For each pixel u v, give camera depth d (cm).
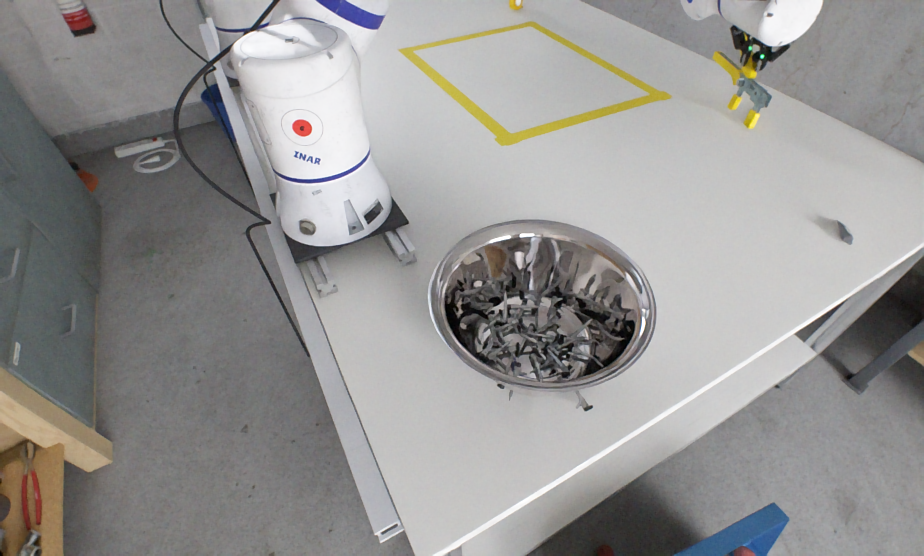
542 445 53.8
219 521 119.6
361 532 118.1
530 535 97.2
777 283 71.3
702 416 115.7
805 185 89.1
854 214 82.9
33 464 110.7
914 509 119.7
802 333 161.0
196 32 233.8
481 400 57.8
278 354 155.7
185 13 226.1
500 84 119.3
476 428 55.3
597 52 134.1
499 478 51.2
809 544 115.1
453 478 51.2
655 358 62.0
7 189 129.1
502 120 106.2
